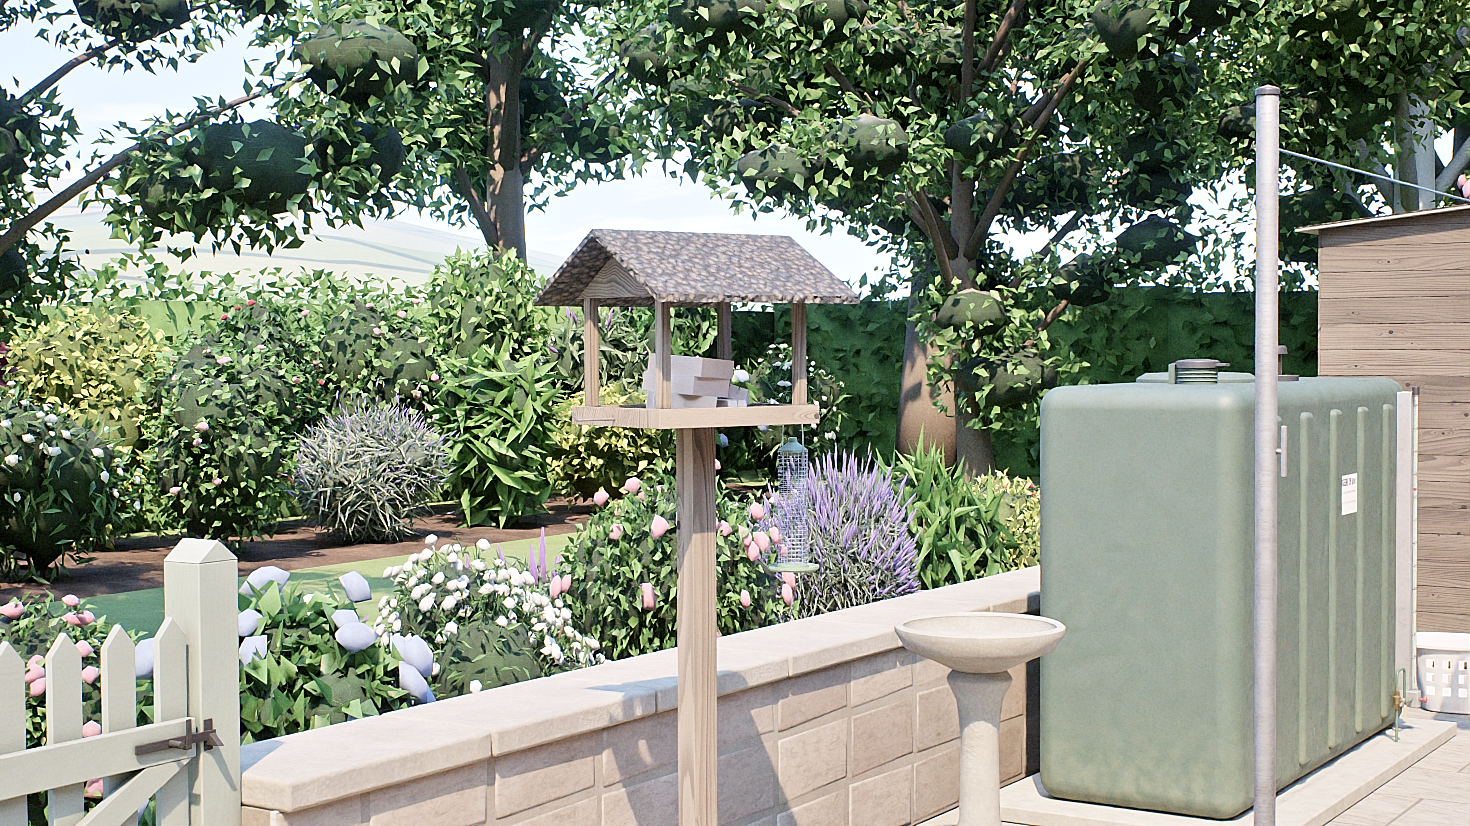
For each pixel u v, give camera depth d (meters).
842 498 6.881
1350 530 6.696
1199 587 5.824
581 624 6.059
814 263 4.134
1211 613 5.807
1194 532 5.827
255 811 3.877
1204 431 5.800
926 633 5.100
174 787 3.786
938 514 7.573
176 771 3.760
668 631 5.933
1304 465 6.226
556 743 4.567
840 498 6.863
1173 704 5.880
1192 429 5.820
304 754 4.082
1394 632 7.175
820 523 6.750
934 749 6.142
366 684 4.700
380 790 4.082
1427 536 8.905
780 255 4.115
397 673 4.865
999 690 5.197
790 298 3.944
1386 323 8.975
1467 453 8.798
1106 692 5.996
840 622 6.002
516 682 5.189
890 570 6.797
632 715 4.766
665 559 5.925
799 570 4.207
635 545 5.932
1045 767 6.123
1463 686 7.751
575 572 6.102
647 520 5.999
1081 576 6.028
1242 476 5.791
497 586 5.410
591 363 4.082
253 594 4.916
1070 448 6.034
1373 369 9.012
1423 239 8.871
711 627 4.097
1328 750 6.527
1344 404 6.616
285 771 3.919
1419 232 8.880
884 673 5.864
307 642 4.790
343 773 3.954
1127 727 5.963
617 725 4.763
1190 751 5.856
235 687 3.879
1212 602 5.804
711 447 4.085
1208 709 5.822
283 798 3.838
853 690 5.712
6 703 3.469
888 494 6.910
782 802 5.399
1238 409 5.777
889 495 6.976
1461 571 8.829
